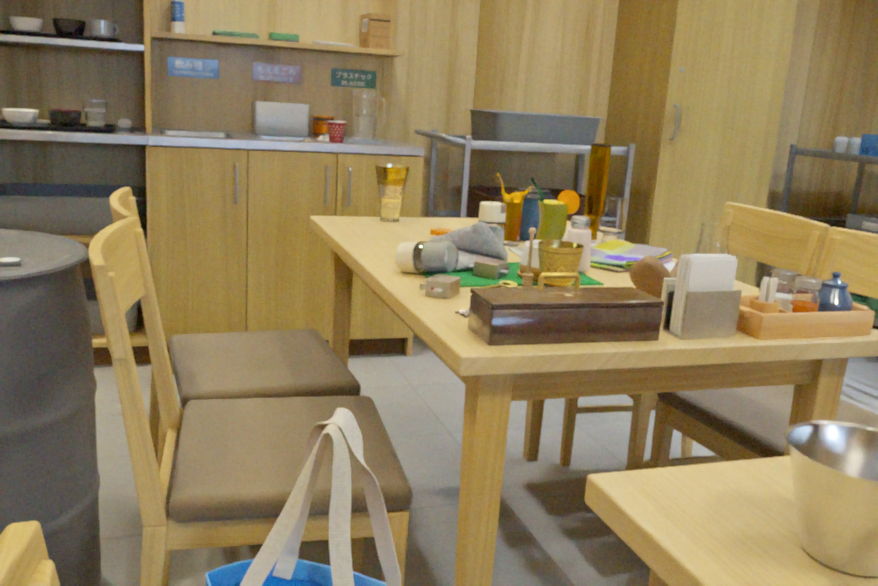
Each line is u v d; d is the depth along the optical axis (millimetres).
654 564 663
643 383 1271
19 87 3195
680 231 3711
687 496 736
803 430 680
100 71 3268
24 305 1375
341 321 2191
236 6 3363
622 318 1195
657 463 1938
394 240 1911
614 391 1258
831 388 1371
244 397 1705
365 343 3384
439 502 2203
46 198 2921
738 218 2371
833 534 618
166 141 2908
